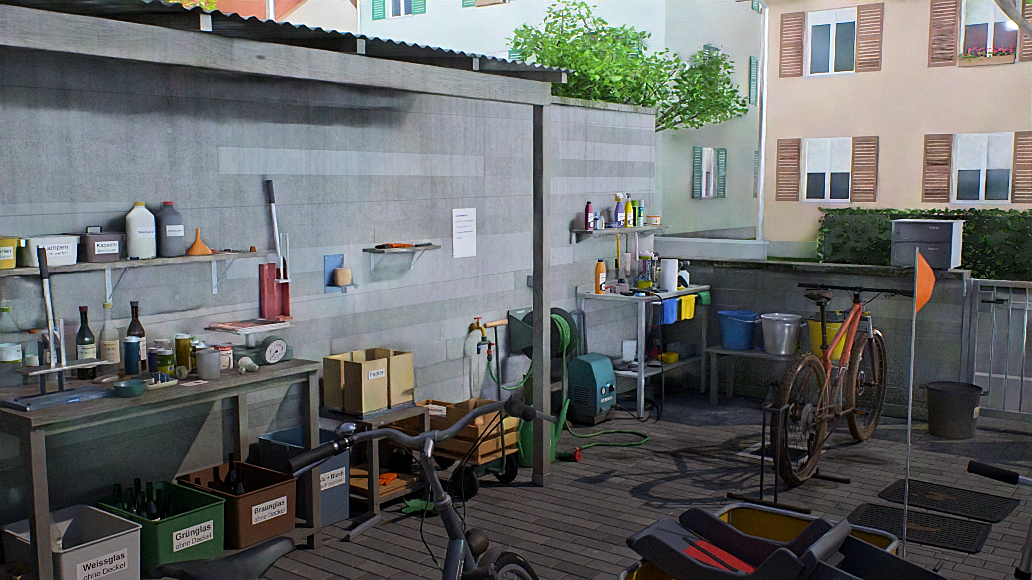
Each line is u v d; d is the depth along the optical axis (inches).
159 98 167.22
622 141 292.34
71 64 154.35
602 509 193.72
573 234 272.59
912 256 263.87
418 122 219.86
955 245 260.70
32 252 143.31
